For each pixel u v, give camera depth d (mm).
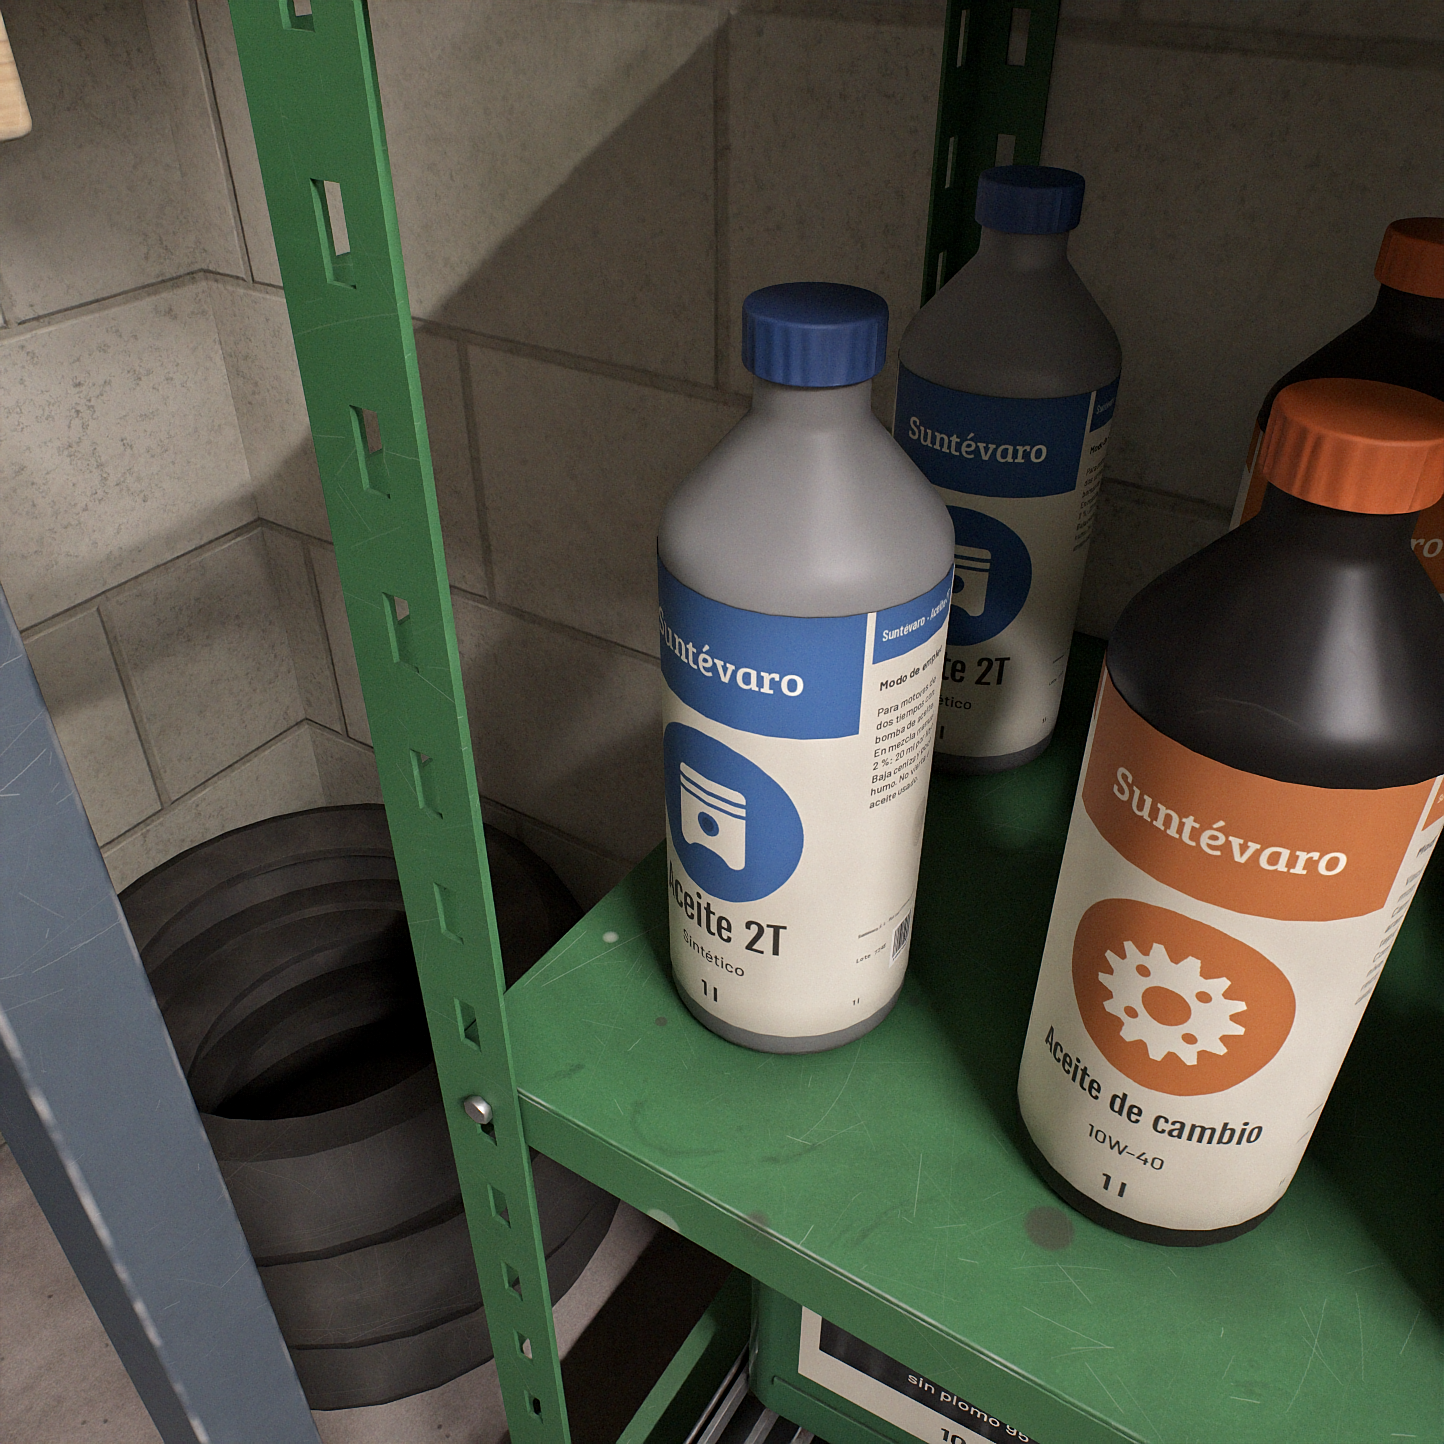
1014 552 497
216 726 1063
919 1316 360
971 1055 436
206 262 913
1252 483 446
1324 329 540
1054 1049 366
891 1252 375
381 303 273
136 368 899
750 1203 389
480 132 727
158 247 884
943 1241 378
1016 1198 390
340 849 961
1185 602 293
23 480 853
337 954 1053
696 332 714
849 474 331
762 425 336
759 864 383
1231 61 510
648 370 746
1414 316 400
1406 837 286
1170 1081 335
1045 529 494
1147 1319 358
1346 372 412
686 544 343
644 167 680
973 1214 386
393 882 1021
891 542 333
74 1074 341
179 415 940
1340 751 270
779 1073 429
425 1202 742
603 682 904
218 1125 751
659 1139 408
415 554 309
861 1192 392
